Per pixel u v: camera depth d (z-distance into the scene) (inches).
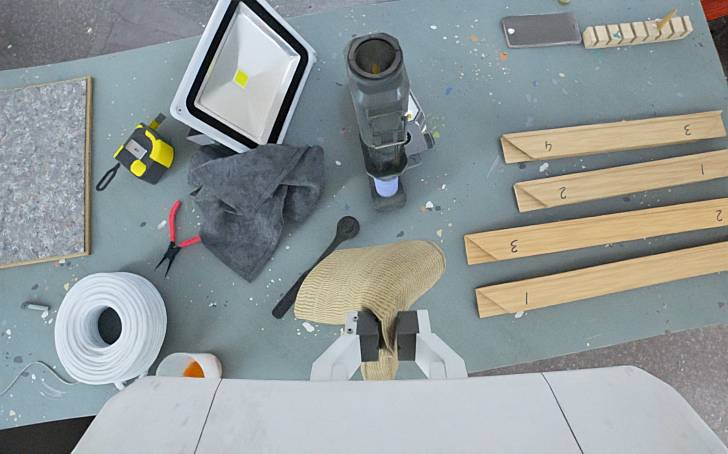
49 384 21.30
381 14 24.61
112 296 19.81
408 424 4.24
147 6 61.33
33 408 21.10
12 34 61.58
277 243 21.99
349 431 4.17
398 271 6.97
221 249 21.93
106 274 20.19
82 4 62.22
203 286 22.03
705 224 21.07
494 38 24.11
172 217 22.49
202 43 17.49
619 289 20.64
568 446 3.89
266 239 22.12
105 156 23.58
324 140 23.25
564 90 23.40
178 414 4.32
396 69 9.11
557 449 3.87
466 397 4.54
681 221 21.14
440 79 23.70
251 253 22.03
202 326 21.65
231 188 20.62
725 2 48.91
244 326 21.60
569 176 21.68
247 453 3.91
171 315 21.80
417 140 20.44
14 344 21.75
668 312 21.01
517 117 23.17
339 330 21.44
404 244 7.98
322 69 24.04
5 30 61.73
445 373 5.26
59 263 22.50
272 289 21.90
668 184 21.52
